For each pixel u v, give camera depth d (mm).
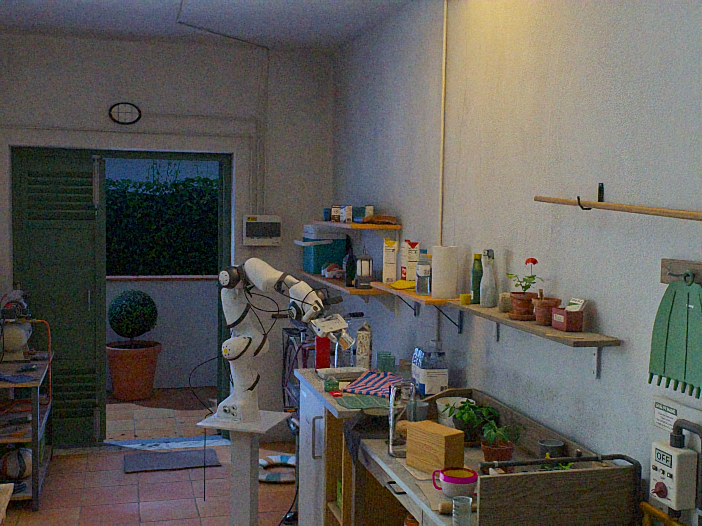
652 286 2479
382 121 5022
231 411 3876
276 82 6081
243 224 6058
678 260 2322
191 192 8918
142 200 8639
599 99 2744
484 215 3616
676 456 2229
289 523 4675
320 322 3496
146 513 4816
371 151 5250
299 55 6107
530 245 3209
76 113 5751
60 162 5939
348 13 4812
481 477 2348
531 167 3202
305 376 4266
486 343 3602
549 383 3068
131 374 7441
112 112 5744
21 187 5885
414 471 2903
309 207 6208
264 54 6045
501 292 3457
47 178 5924
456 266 3753
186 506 4934
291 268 6207
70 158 5954
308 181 6191
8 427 5018
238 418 3861
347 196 5811
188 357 8056
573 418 2906
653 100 2468
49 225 5951
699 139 2274
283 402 6157
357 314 5177
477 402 3597
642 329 2524
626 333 2605
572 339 2600
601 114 2732
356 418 3440
